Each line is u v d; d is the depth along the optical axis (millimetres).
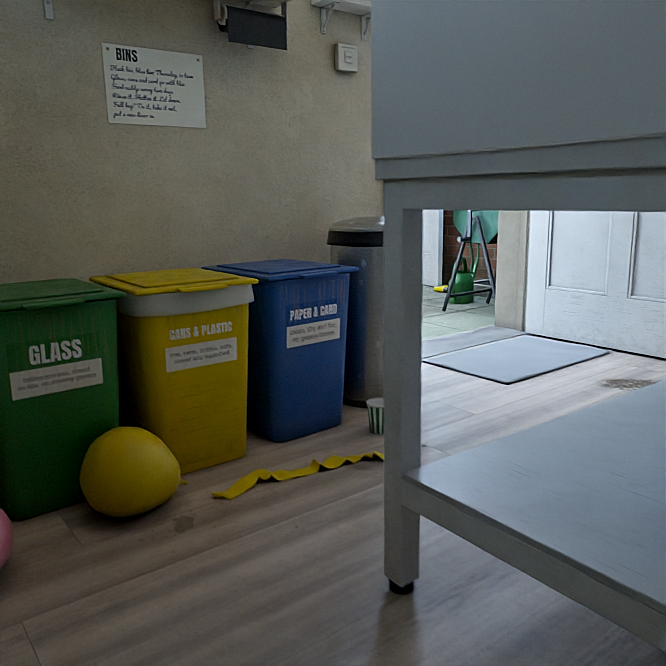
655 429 1228
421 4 857
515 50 748
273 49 2052
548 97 721
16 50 1609
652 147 640
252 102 2035
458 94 827
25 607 1097
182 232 1958
